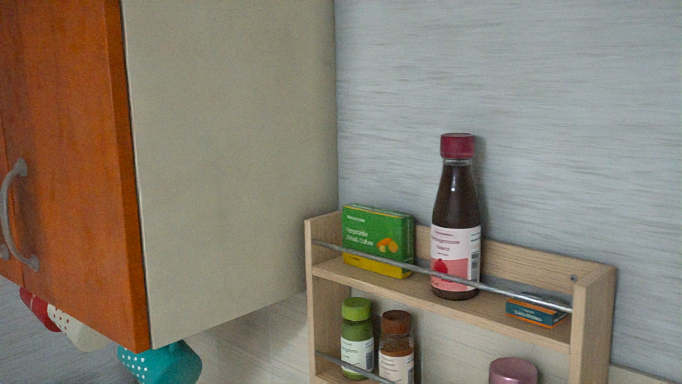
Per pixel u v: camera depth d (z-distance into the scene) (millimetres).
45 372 1268
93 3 632
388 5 786
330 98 862
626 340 656
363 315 838
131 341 702
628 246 638
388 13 788
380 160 838
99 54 641
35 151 790
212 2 708
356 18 824
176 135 697
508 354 746
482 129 727
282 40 788
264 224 806
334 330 890
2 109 839
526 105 686
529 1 664
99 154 678
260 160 788
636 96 609
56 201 773
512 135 703
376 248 800
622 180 631
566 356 696
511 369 699
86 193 715
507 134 707
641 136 612
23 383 1239
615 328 662
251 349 1095
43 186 792
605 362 653
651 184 613
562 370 702
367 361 852
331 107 866
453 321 792
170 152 694
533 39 668
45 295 849
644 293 636
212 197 743
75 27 665
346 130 869
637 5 594
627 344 656
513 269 713
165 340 722
